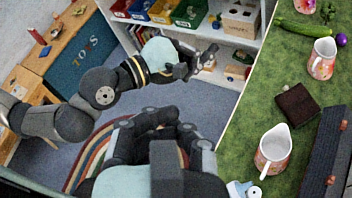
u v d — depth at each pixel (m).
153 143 0.123
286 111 0.546
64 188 1.585
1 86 1.658
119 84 0.395
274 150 0.526
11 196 0.725
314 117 0.531
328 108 0.460
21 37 1.742
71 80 1.867
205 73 1.664
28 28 1.668
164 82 0.455
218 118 1.557
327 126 0.437
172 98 1.742
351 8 0.672
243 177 0.522
